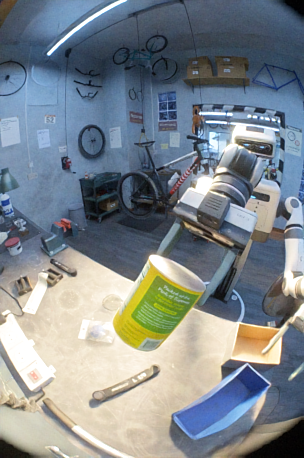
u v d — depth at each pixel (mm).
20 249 807
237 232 169
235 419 81
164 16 963
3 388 112
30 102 1664
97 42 1623
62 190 2637
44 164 2229
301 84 936
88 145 2847
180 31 1314
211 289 164
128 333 152
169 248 223
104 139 2991
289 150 1737
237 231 170
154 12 883
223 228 180
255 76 1429
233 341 297
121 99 2543
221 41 1334
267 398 305
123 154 3025
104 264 1965
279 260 1664
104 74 2467
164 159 3268
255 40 915
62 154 2452
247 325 324
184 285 140
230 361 253
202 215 184
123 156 3043
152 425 144
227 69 1549
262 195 536
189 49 1865
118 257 2088
